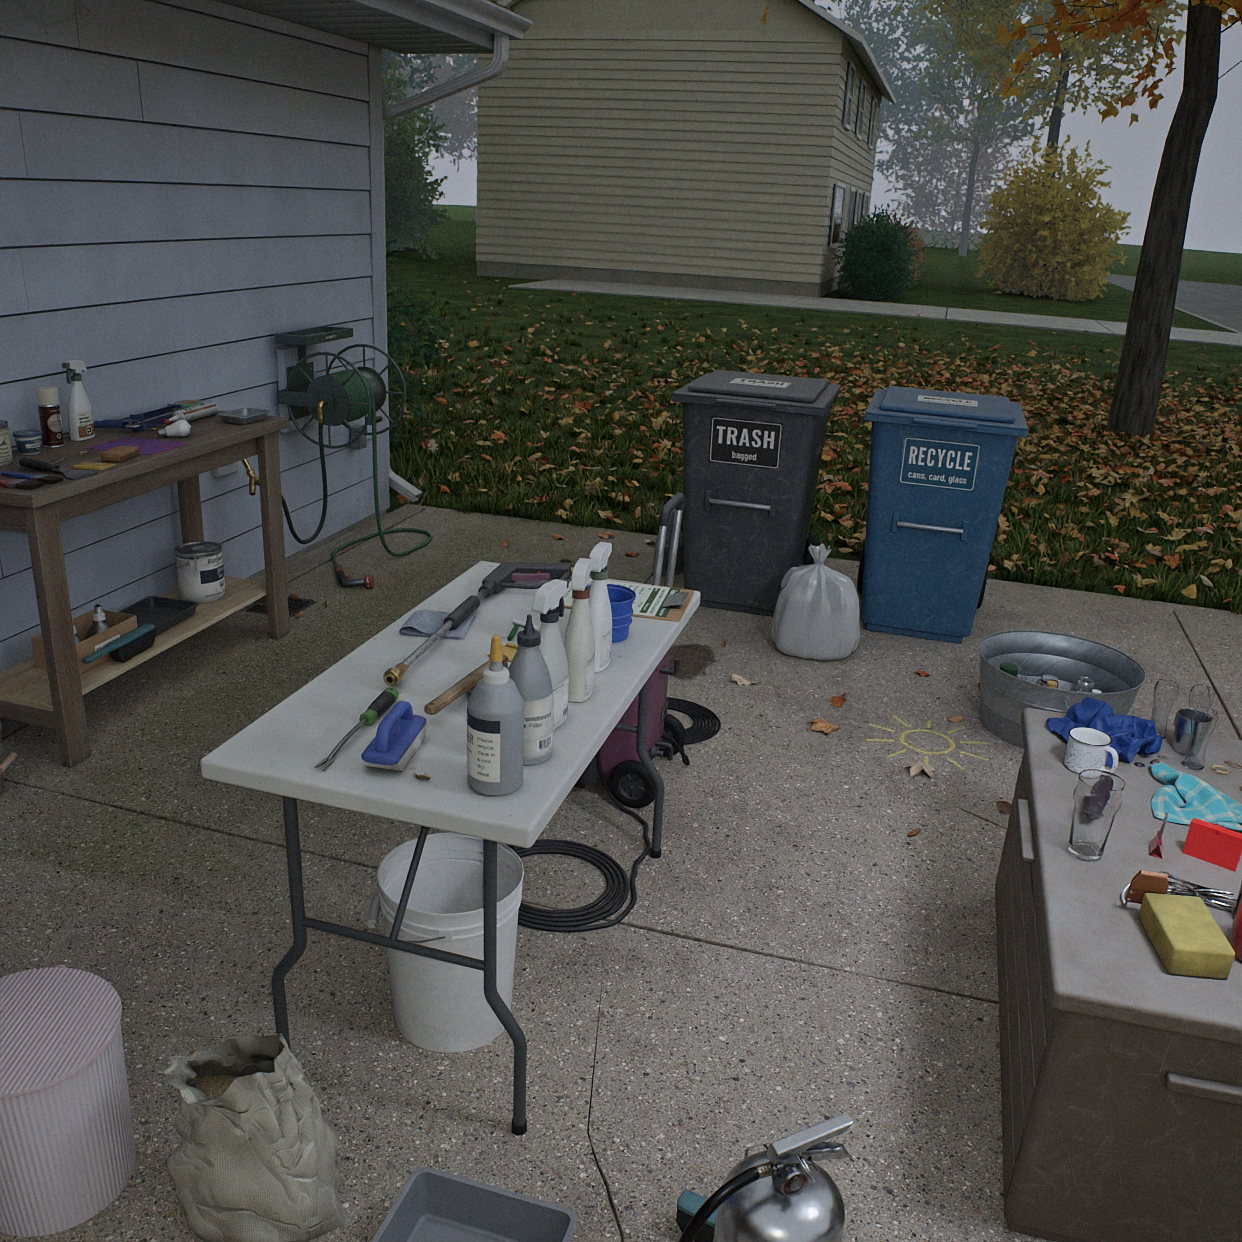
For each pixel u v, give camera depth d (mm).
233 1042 1790
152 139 3861
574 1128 2083
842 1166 2021
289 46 4546
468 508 6233
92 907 2642
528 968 2523
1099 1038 1712
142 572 4166
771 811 3240
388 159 29728
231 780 1856
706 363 12066
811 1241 1429
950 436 4265
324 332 5055
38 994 1865
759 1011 2420
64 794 3132
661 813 2935
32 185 3380
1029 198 28263
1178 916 1794
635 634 2502
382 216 5501
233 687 3864
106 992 1883
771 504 4568
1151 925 1815
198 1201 1758
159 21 3788
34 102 3320
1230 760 2466
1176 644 4708
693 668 4218
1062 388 11674
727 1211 1477
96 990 1884
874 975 2553
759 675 4186
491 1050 2269
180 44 3907
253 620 4472
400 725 1927
